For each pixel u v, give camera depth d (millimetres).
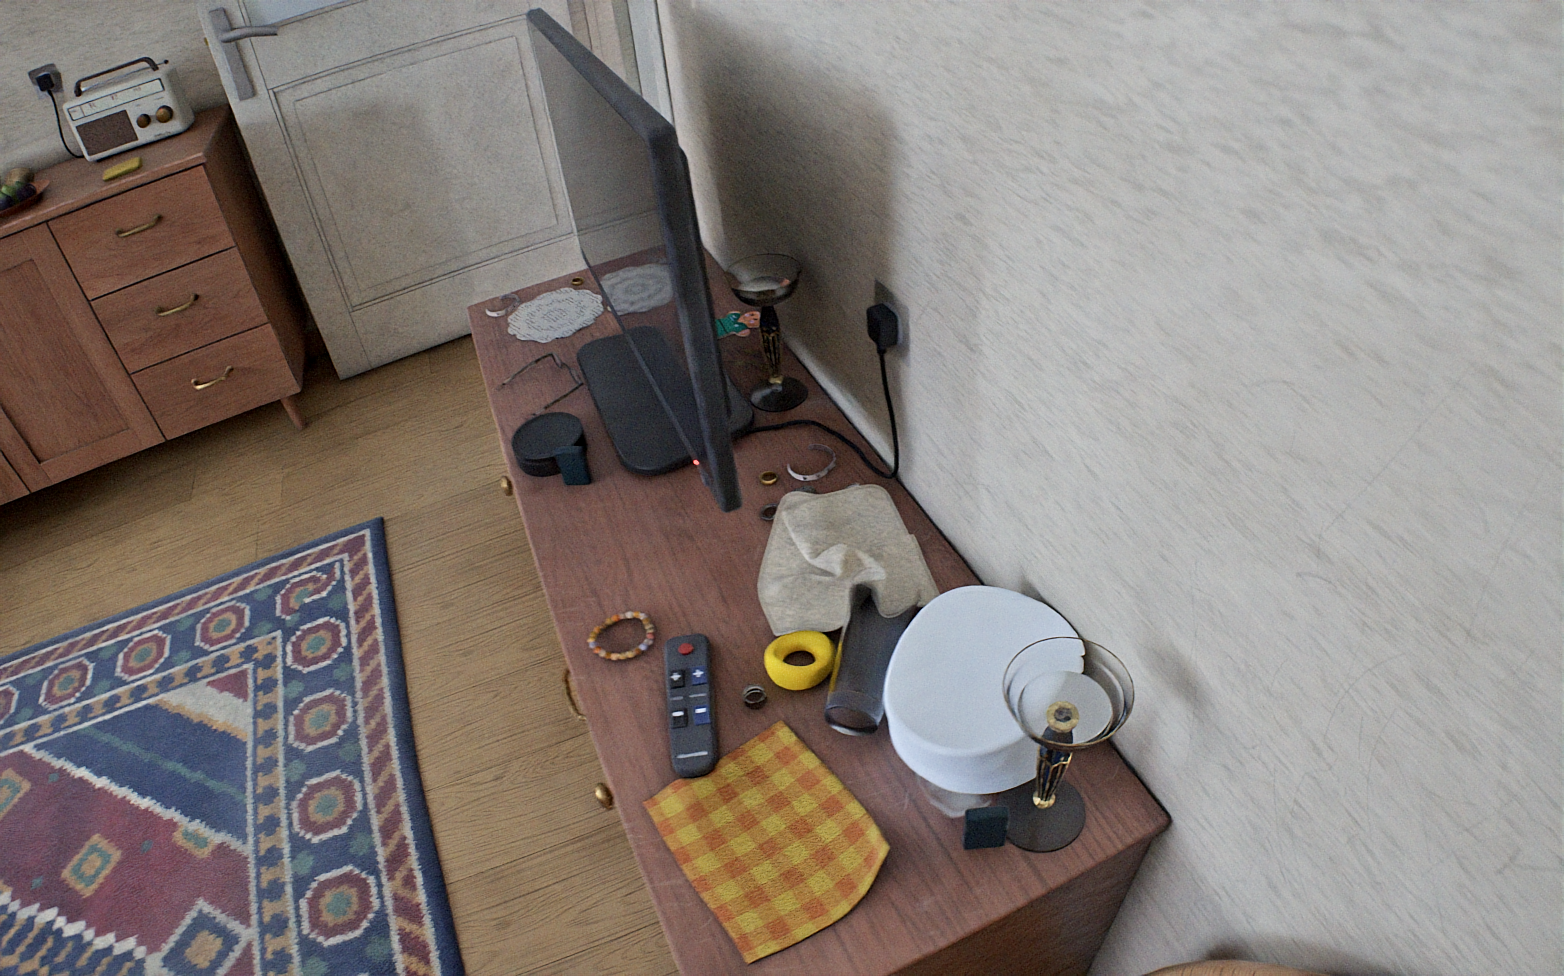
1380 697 492
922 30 729
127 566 1933
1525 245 328
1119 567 736
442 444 2200
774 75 1070
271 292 2140
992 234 750
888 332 987
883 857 743
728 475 977
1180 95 494
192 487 2153
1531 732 390
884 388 1045
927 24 719
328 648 1704
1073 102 588
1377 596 475
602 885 1319
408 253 2359
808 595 1006
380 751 1514
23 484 1937
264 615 1781
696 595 1020
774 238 1281
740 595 1015
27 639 1758
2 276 1671
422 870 1335
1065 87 590
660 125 736
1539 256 324
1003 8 617
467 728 1556
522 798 1443
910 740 765
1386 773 501
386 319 2431
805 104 1015
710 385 902
